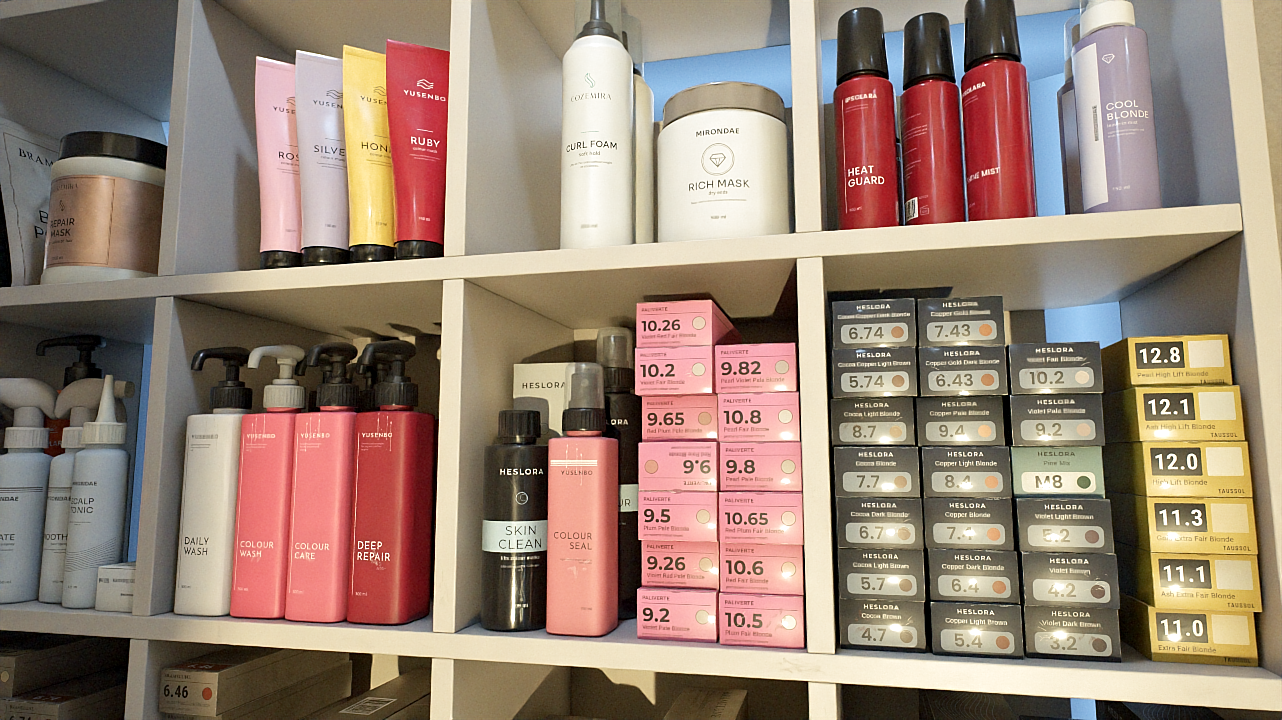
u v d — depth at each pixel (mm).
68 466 659
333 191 630
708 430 529
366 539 568
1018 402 478
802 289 505
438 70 643
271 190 639
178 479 623
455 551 540
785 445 504
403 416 575
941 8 690
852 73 536
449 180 576
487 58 615
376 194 621
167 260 628
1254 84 456
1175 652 454
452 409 554
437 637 535
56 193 684
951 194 523
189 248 641
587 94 570
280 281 600
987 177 501
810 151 515
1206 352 469
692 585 519
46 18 703
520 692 635
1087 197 502
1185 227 456
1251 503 443
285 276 599
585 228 558
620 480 587
